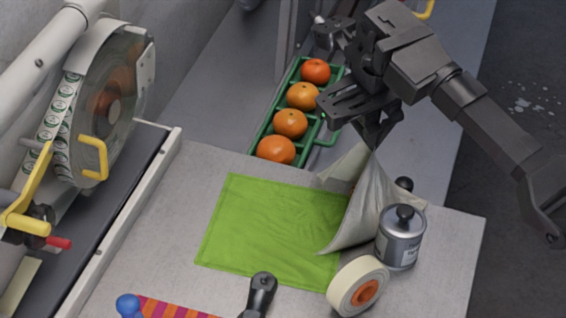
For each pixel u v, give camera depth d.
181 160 1.318
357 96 1.105
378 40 1.004
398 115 1.120
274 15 1.854
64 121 1.049
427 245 1.231
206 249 1.196
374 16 0.998
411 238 1.150
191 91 1.656
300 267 1.184
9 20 1.121
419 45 0.981
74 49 1.049
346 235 1.183
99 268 1.132
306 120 1.510
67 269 1.103
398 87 0.979
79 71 1.035
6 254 1.035
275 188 1.289
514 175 0.938
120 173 1.230
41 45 0.934
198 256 1.187
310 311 1.136
